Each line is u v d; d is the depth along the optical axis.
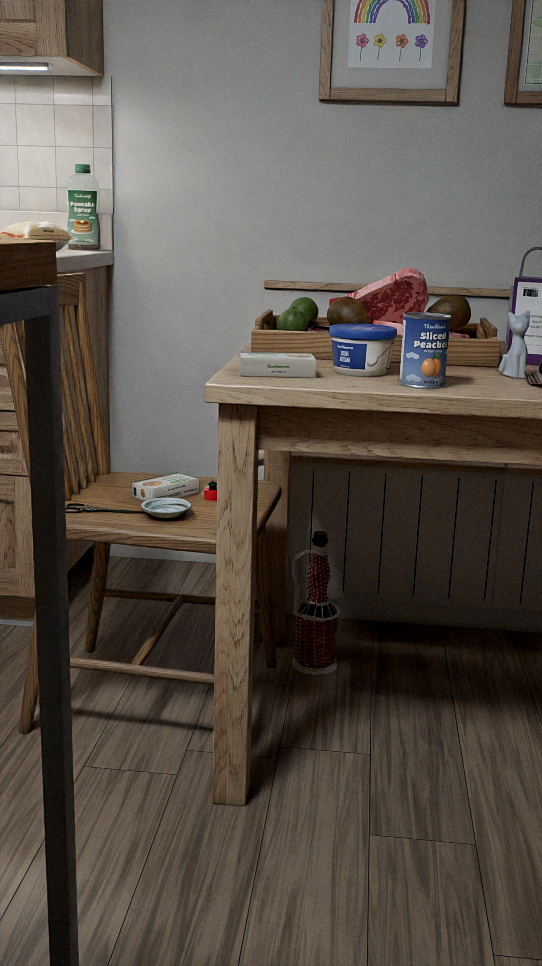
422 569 2.386
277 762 1.808
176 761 1.800
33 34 2.212
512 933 1.387
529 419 1.454
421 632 2.408
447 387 1.491
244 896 1.446
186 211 2.589
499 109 2.437
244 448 1.495
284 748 1.857
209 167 2.552
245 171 2.545
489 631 2.427
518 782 1.767
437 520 2.348
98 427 2.071
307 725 1.945
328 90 2.448
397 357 1.739
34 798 1.672
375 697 2.069
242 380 1.496
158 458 2.785
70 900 0.926
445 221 2.523
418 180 2.503
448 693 2.097
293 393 1.443
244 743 1.634
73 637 2.317
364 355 1.554
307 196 2.545
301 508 2.378
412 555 2.379
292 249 2.585
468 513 2.334
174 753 1.827
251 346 1.763
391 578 2.401
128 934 1.362
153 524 1.762
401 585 2.403
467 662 2.250
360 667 2.207
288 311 1.854
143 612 2.477
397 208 2.528
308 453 2.345
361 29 2.410
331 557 2.403
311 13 2.425
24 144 2.581
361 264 2.576
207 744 1.862
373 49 2.419
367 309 1.901
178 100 2.516
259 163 2.536
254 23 2.446
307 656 2.164
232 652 1.591
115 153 2.569
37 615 0.844
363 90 2.439
